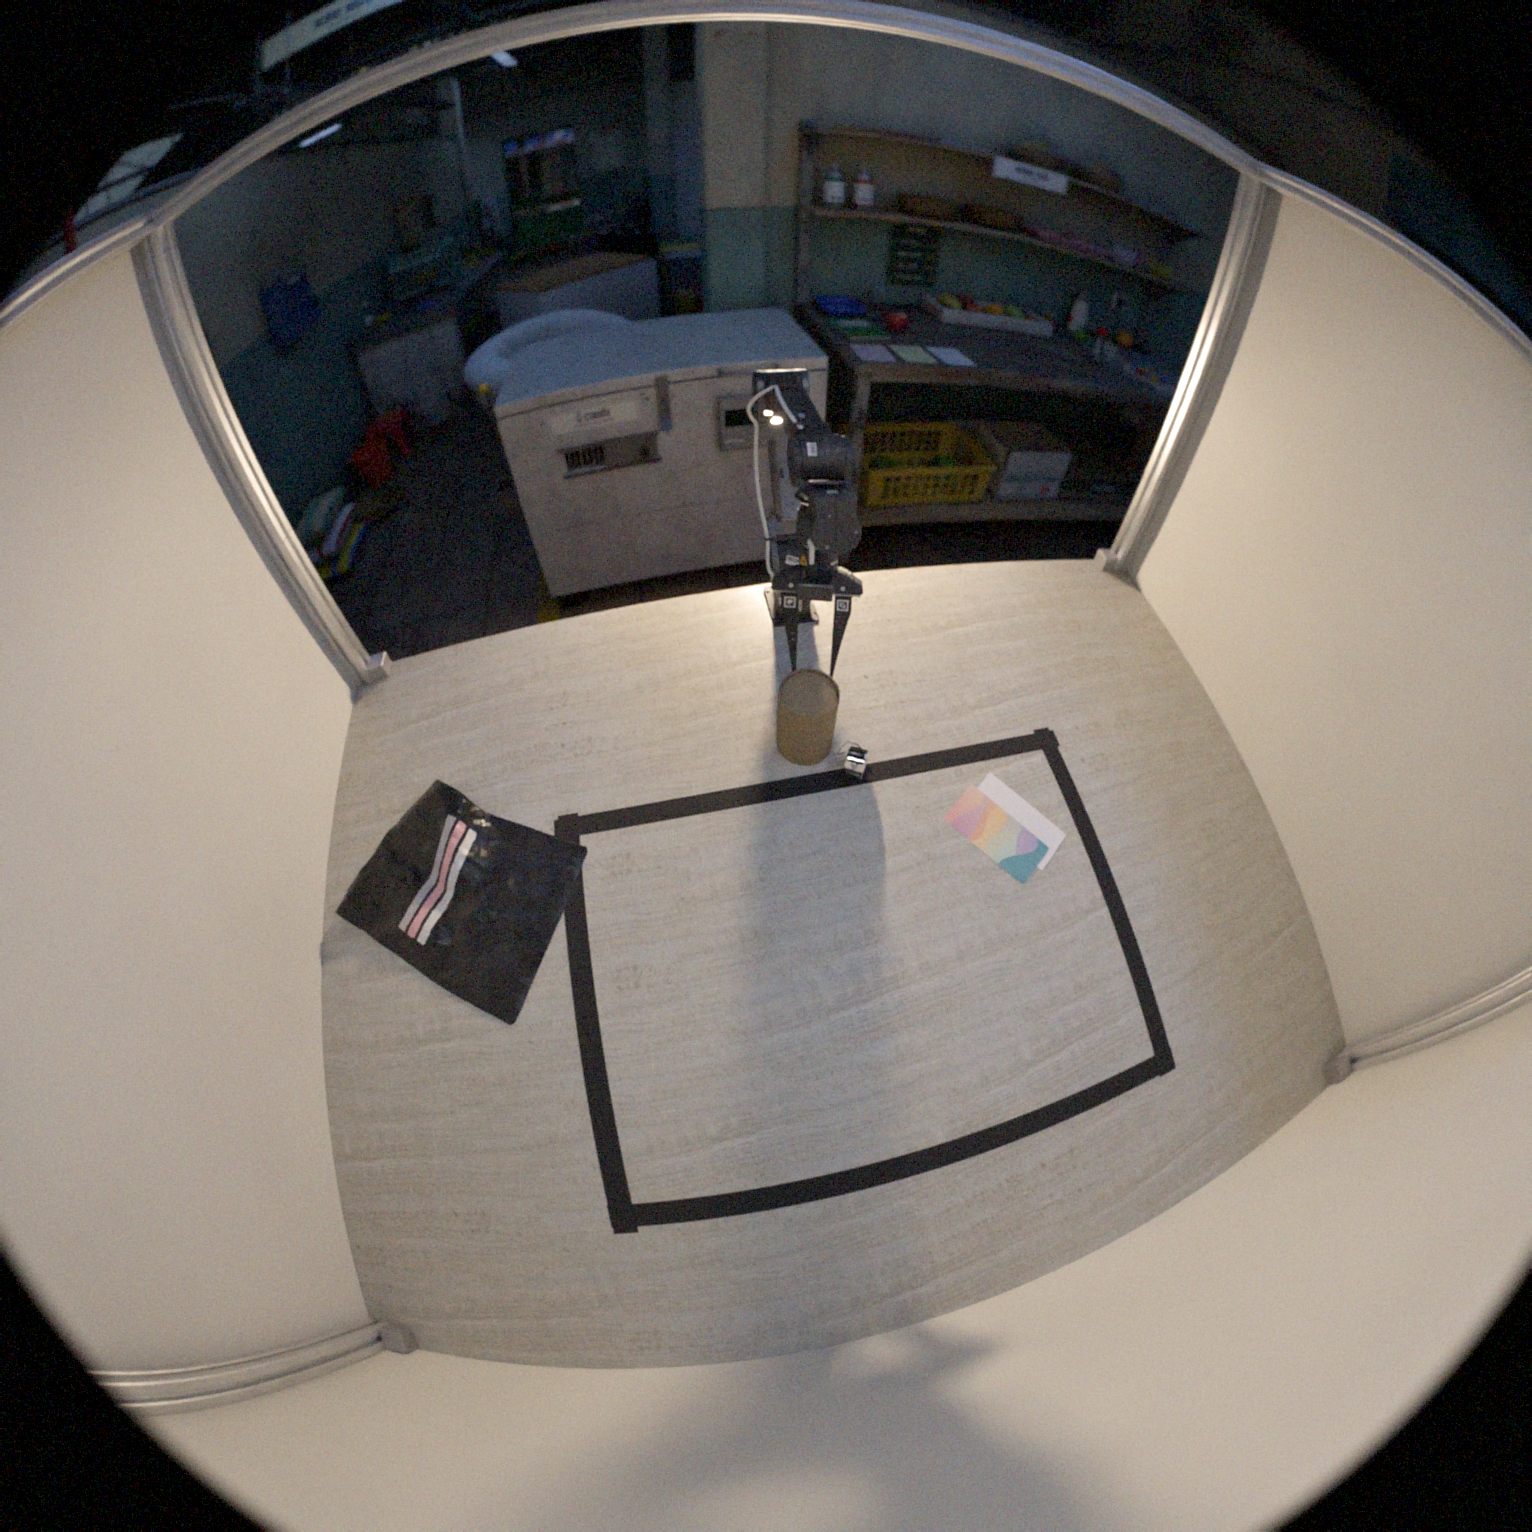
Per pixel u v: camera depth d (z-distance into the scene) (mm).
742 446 1625
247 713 633
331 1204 519
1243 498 765
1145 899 797
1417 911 501
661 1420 335
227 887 540
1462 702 396
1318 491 588
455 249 2572
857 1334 508
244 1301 255
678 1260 563
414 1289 492
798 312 1759
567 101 3999
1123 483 2218
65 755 270
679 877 820
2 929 145
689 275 3477
